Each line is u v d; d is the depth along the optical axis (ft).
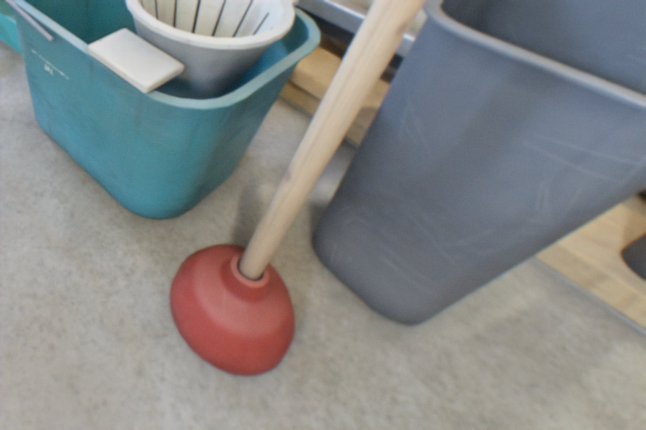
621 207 1.965
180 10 1.985
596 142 1.033
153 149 1.686
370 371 1.595
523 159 1.154
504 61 1.109
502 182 1.212
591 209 1.124
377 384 1.566
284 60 1.619
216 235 1.998
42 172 2.278
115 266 1.890
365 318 1.729
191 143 1.613
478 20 1.571
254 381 1.567
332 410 1.507
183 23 2.010
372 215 1.584
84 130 2.048
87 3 2.587
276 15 1.668
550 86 1.058
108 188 2.134
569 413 1.514
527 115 1.113
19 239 1.989
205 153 1.696
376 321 1.721
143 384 1.559
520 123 1.130
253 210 2.097
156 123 1.578
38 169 2.293
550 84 1.057
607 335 1.698
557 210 1.156
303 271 1.869
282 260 1.907
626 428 1.476
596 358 1.640
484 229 1.297
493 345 1.667
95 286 1.824
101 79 1.709
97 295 1.796
